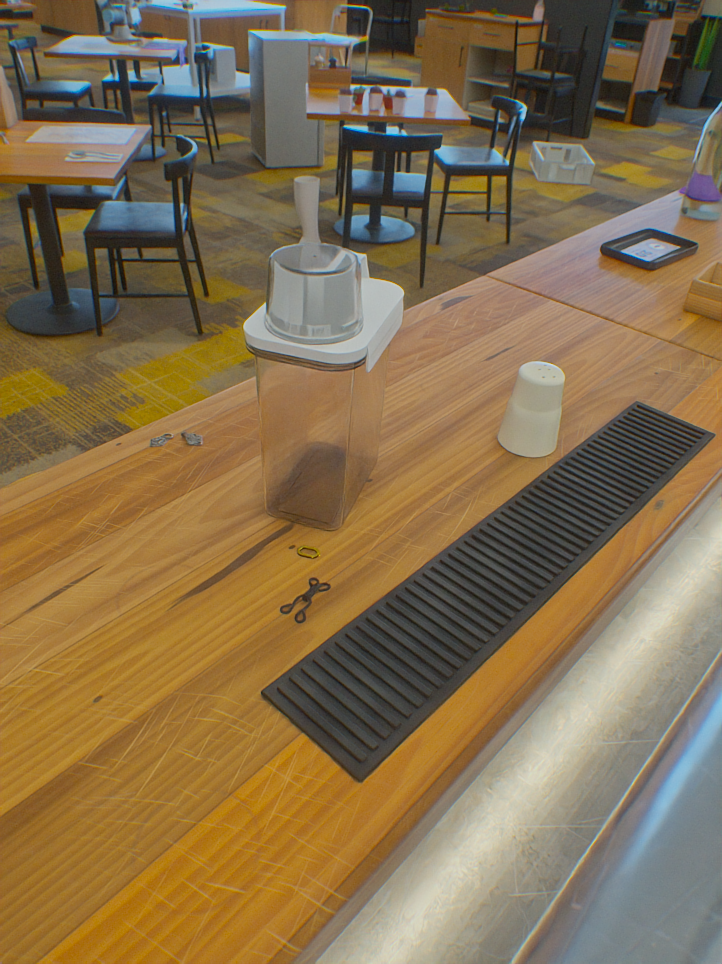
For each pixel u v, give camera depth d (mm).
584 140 6848
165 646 563
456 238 4511
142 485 717
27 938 399
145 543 652
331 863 440
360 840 452
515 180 5625
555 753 731
